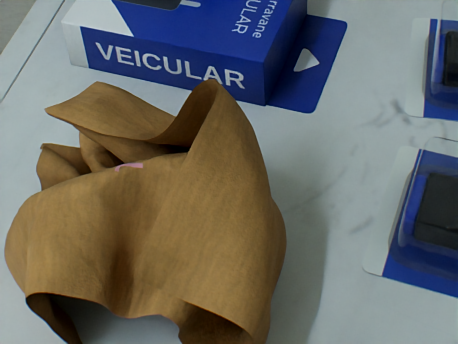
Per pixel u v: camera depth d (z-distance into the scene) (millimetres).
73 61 539
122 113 429
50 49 554
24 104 521
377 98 502
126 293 385
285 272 426
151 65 516
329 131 487
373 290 415
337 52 531
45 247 368
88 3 529
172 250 371
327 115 496
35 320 418
